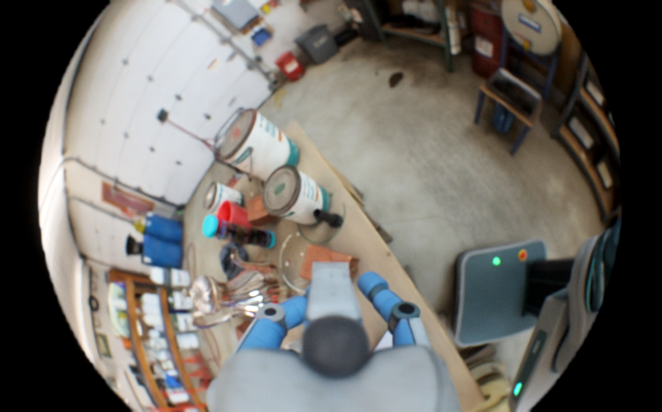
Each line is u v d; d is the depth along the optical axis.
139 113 1.392
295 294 0.390
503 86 0.573
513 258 0.458
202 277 0.247
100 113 0.786
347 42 2.042
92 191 1.228
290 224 0.466
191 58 1.418
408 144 1.149
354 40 2.016
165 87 1.455
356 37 2.008
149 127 1.655
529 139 0.665
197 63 1.526
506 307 0.396
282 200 0.337
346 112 1.538
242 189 0.641
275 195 0.351
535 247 0.399
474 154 0.890
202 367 1.406
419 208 0.988
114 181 1.588
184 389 0.775
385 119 1.307
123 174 1.703
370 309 0.301
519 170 0.691
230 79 1.984
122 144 1.424
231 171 2.281
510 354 0.340
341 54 1.997
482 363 0.361
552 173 0.519
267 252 0.475
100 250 1.814
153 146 1.892
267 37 1.757
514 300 0.385
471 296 0.513
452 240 0.833
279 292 0.339
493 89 0.589
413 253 0.923
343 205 0.407
